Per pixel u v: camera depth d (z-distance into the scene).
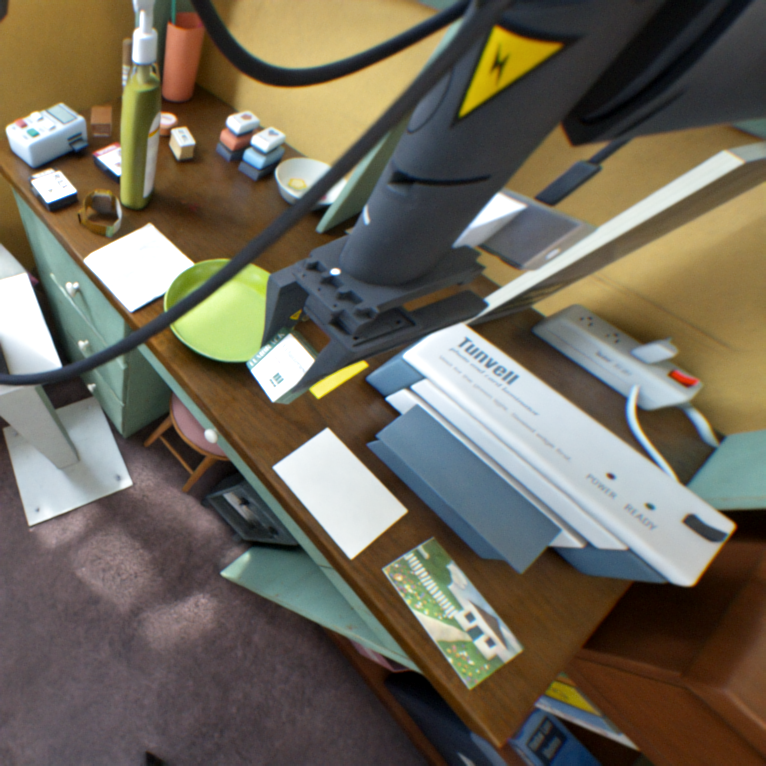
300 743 0.838
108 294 0.456
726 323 0.339
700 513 0.263
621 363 0.369
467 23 0.076
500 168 0.123
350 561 0.313
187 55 0.571
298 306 0.251
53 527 1.051
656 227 0.291
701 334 0.354
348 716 0.859
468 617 0.293
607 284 0.388
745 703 0.238
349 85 0.489
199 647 0.921
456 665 0.279
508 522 0.298
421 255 0.158
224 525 1.050
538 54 0.096
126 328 0.506
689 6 0.090
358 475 0.344
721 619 0.275
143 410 0.982
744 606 0.273
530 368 0.396
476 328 0.420
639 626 0.315
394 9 0.413
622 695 0.320
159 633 0.935
